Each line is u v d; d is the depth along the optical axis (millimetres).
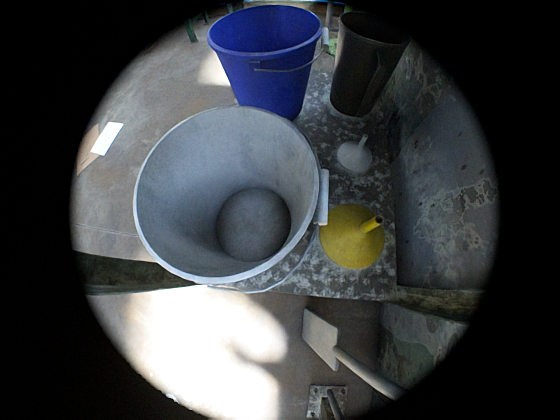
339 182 566
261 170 478
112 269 244
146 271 320
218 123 344
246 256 504
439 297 318
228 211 542
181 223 375
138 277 300
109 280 238
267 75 421
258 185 551
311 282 486
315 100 663
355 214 472
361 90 525
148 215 288
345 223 462
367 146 601
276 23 496
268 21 491
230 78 470
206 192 464
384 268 491
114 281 248
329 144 605
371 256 470
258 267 239
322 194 292
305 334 589
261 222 531
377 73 407
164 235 303
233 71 429
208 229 485
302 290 480
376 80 426
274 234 520
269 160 427
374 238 451
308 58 429
